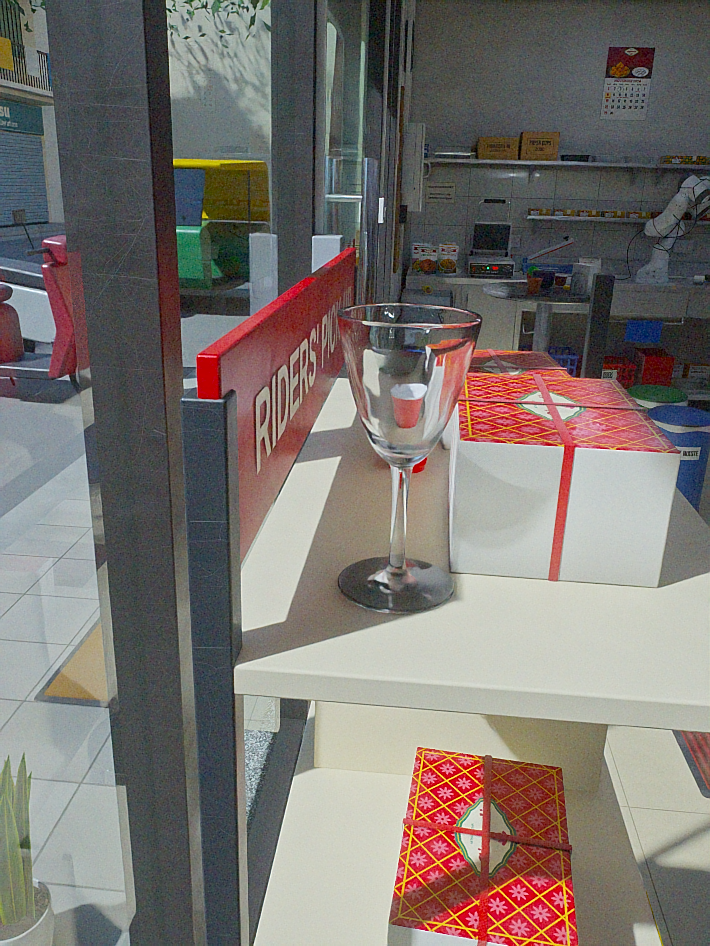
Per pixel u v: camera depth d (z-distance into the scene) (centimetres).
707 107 532.0
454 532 49.9
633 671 41.0
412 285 526.9
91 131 56.1
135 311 60.1
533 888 58.3
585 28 523.6
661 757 214.3
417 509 60.8
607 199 556.4
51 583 297.0
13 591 290.5
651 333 520.9
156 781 74.9
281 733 163.6
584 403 56.7
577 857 72.5
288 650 41.9
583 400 57.5
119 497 65.4
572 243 553.8
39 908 151.0
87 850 179.5
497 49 532.6
